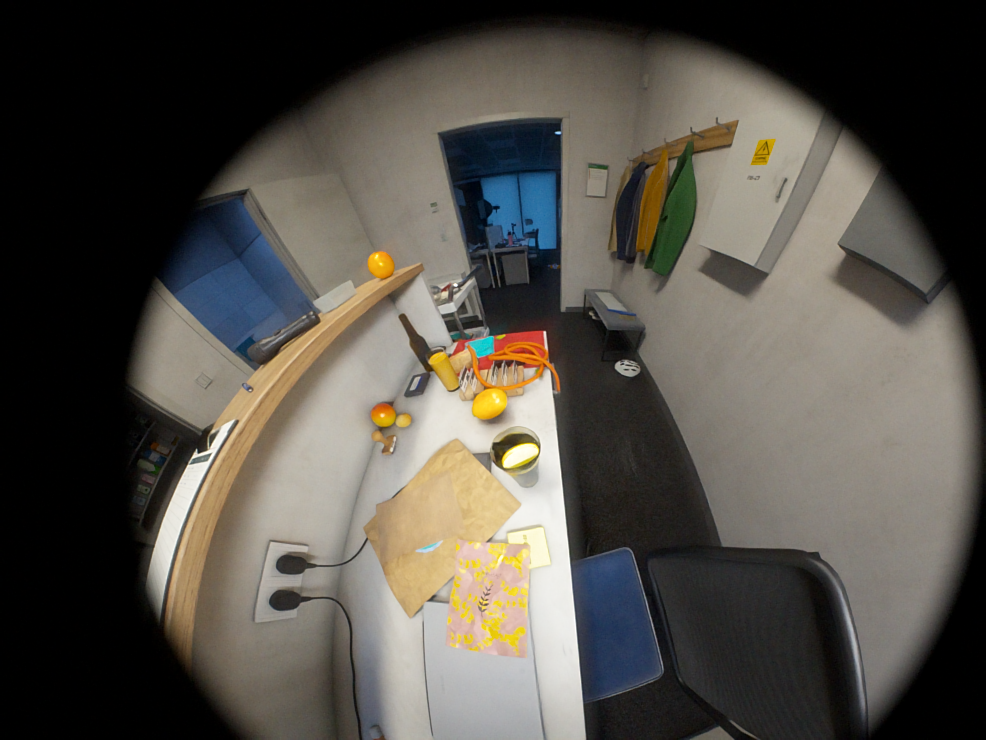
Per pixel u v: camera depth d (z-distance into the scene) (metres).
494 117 0.528
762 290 0.481
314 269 0.779
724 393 0.826
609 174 0.995
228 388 0.411
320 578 0.236
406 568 0.295
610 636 0.437
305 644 0.148
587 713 0.516
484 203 3.711
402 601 0.267
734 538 0.769
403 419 0.467
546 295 2.796
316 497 0.273
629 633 0.432
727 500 0.840
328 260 0.855
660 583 0.427
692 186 0.511
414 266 0.402
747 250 0.414
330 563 0.270
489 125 0.597
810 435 0.418
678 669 0.311
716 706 0.177
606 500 1.102
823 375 0.346
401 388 0.592
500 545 0.334
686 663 0.291
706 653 0.244
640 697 0.540
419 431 0.488
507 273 2.979
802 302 0.348
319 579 0.233
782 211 0.228
